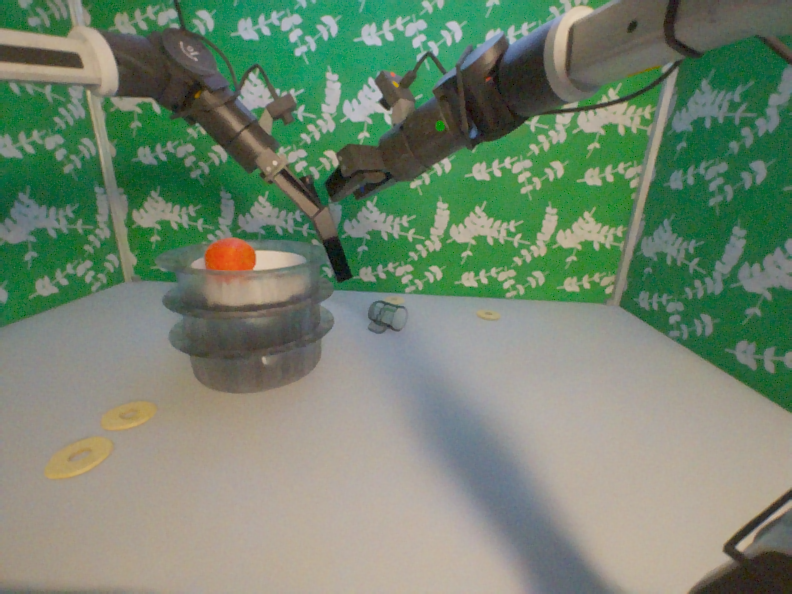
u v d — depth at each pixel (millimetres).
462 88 315
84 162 952
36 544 342
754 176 687
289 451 469
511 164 996
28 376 604
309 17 899
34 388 574
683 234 856
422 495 414
